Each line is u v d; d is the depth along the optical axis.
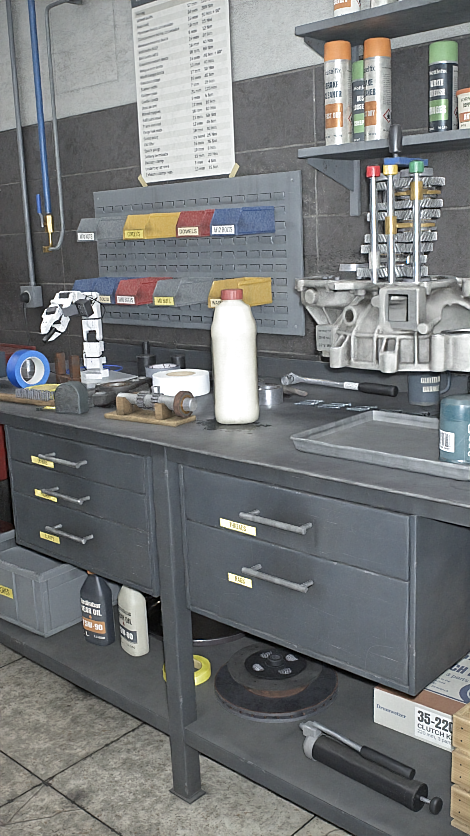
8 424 2.221
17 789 2.055
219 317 1.846
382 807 1.644
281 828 1.883
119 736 2.263
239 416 1.883
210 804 1.974
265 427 1.855
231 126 2.447
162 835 1.876
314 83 2.226
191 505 1.775
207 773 2.090
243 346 1.851
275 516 1.613
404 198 1.539
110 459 1.939
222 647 2.321
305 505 1.556
